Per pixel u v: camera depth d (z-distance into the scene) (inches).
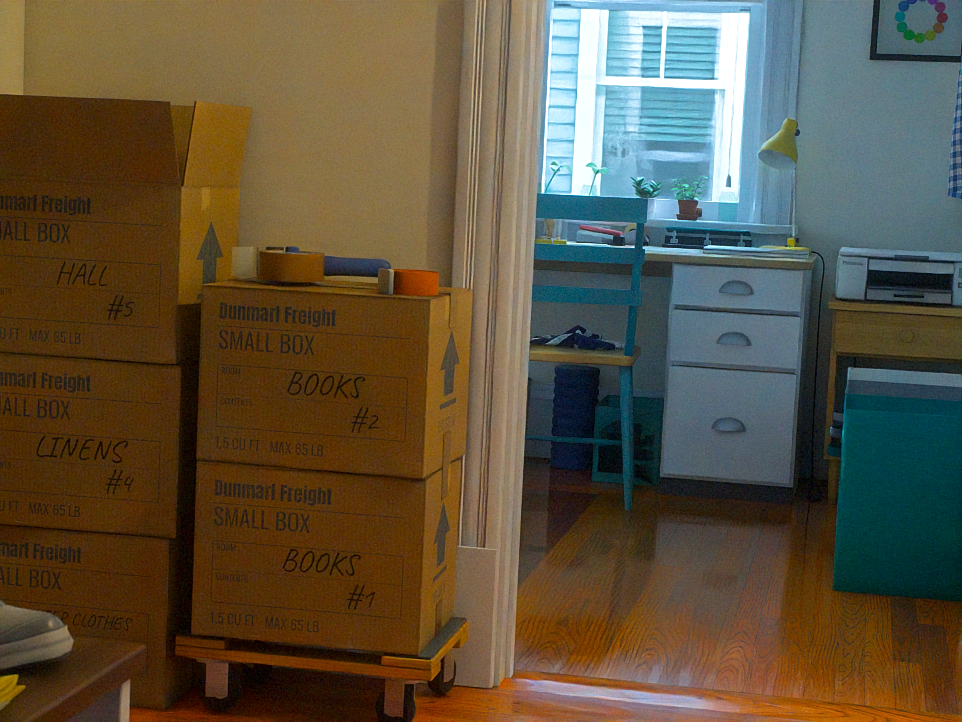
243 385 126.54
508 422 138.08
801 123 240.58
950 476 175.33
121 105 124.73
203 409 127.35
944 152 237.36
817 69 239.56
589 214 209.30
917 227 238.87
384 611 126.05
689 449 223.59
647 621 162.54
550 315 249.44
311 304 124.92
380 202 138.48
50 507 130.63
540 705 135.68
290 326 125.38
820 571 186.81
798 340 219.84
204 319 126.75
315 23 138.23
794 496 230.19
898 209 239.13
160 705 130.34
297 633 127.34
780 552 195.31
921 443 175.56
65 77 142.53
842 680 146.48
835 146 239.99
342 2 137.67
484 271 136.66
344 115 138.43
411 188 137.91
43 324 129.52
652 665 148.14
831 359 223.52
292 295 125.18
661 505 219.53
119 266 128.01
